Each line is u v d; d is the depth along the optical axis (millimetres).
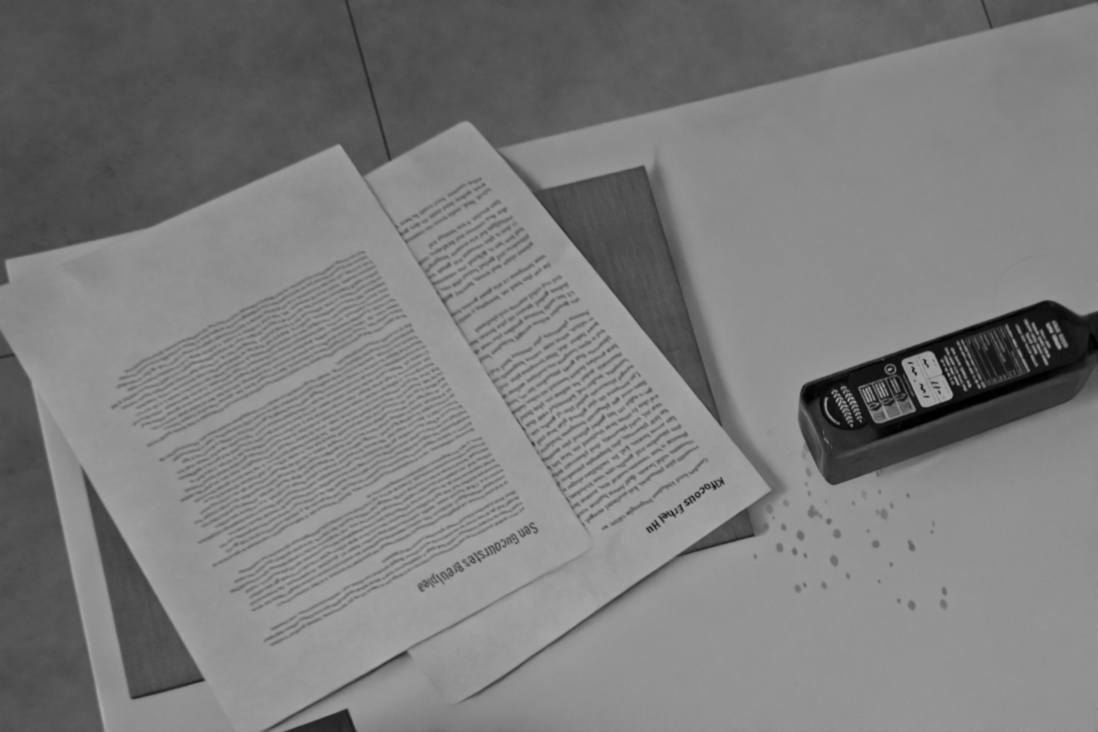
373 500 1162
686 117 1244
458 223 1214
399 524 1159
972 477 1182
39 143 2056
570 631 1150
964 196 1233
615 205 1221
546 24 2109
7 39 2087
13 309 1185
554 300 1202
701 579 1161
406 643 1138
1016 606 1161
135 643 1137
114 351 1185
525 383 1186
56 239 2027
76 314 1191
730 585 1160
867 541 1170
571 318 1199
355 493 1164
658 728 1135
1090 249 1225
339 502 1162
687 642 1150
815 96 1250
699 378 1191
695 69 2099
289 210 1216
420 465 1170
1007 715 1142
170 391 1179
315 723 1098
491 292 1202
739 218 1226
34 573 1930
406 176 1226
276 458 1168
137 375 1181
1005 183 1237
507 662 1141
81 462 1166
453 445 1174
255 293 1196
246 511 1159
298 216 1214
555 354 1192
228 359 1185
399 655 1144
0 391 1981
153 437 1171
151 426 1173
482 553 1155
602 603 1150
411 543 1156
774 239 1222
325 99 2078
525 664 1144
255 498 1161
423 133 2071
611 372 1190
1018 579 1165
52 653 1909
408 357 1188
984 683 1147
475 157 1231
